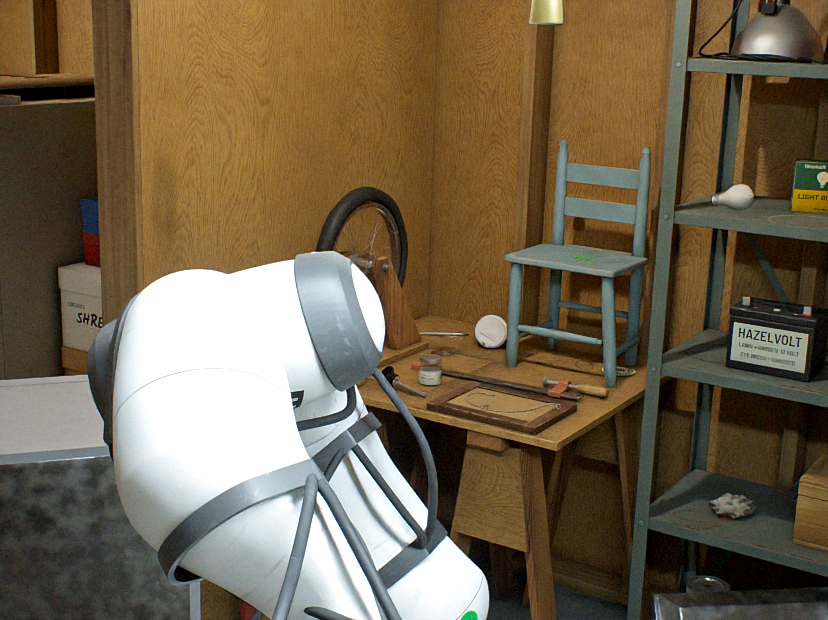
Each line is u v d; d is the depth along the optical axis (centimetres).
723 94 315.2
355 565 69.9
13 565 220.3
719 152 303.4
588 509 360.5
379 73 325.2
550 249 314.1
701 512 296.7
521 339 338.4
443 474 387.2
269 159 292.2
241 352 72.4
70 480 220.0
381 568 101.8
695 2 313.7
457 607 102.0
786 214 274.7
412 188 348.0
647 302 326.1
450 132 362.2
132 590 229.0
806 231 258.9
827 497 274.5
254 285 85.0
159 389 69.9
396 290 311.7
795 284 314.3
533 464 275.5
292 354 83.5
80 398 246.0
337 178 316.7
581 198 342.9
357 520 101.5
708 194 322.4
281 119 293.6
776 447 325.2
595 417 275.1
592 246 343.8
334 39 306.3
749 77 310.8
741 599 227.2
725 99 300.8
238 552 68.5
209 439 67.6
